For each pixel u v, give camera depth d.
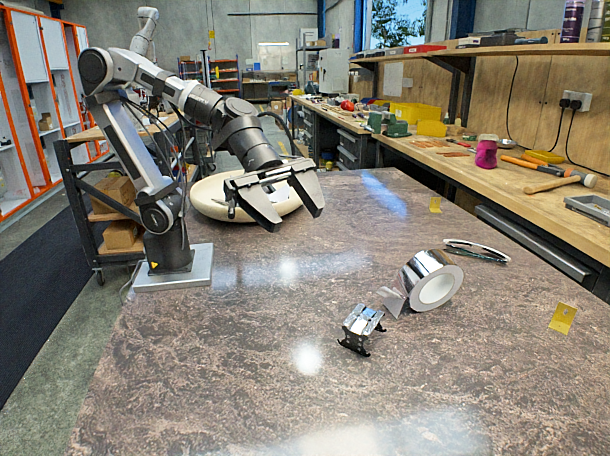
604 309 0.540
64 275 2.157
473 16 4.615
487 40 1.393
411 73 2.643
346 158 2.439
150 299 0.612
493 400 0.400
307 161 0.514
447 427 0.372
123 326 0.544
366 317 0.496
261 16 12.867
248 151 0.498
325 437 0.369
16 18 3.101
